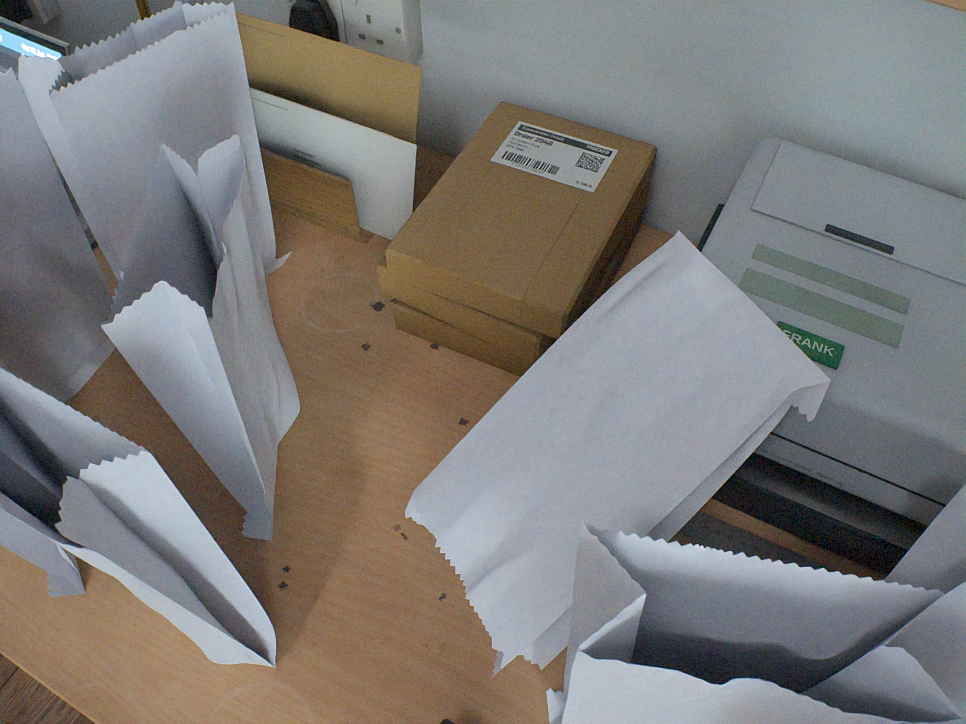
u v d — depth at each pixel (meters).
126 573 0.337
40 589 0.570
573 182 0.681
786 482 0.567
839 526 0.551
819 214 0.568
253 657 0.495
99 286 0.647
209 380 0.464
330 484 0.623
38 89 0.512
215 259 0.523
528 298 0.601
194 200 0.474
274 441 0.602
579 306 0.630
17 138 0.518
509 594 0.509
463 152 0.706
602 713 0.418
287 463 0.635
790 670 0.393
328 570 0.580
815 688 0.349
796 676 0.398
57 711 1.350
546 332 0.618
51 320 0.606
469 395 0.674
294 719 0.517
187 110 0.565
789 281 0.531
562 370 0.523
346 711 0.521
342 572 0.579
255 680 0.532
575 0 0.671
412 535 0.597
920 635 0.362
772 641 0.367
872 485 0.524
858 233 0.556
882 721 0.276
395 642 0.549
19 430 0.429
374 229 0.775
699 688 0.290
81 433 0.370
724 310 0.472
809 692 0.357
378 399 0.672
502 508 0.527
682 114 0.703
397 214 0.750
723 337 0.468
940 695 0.270
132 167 0.558
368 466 0.633
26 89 0.510
